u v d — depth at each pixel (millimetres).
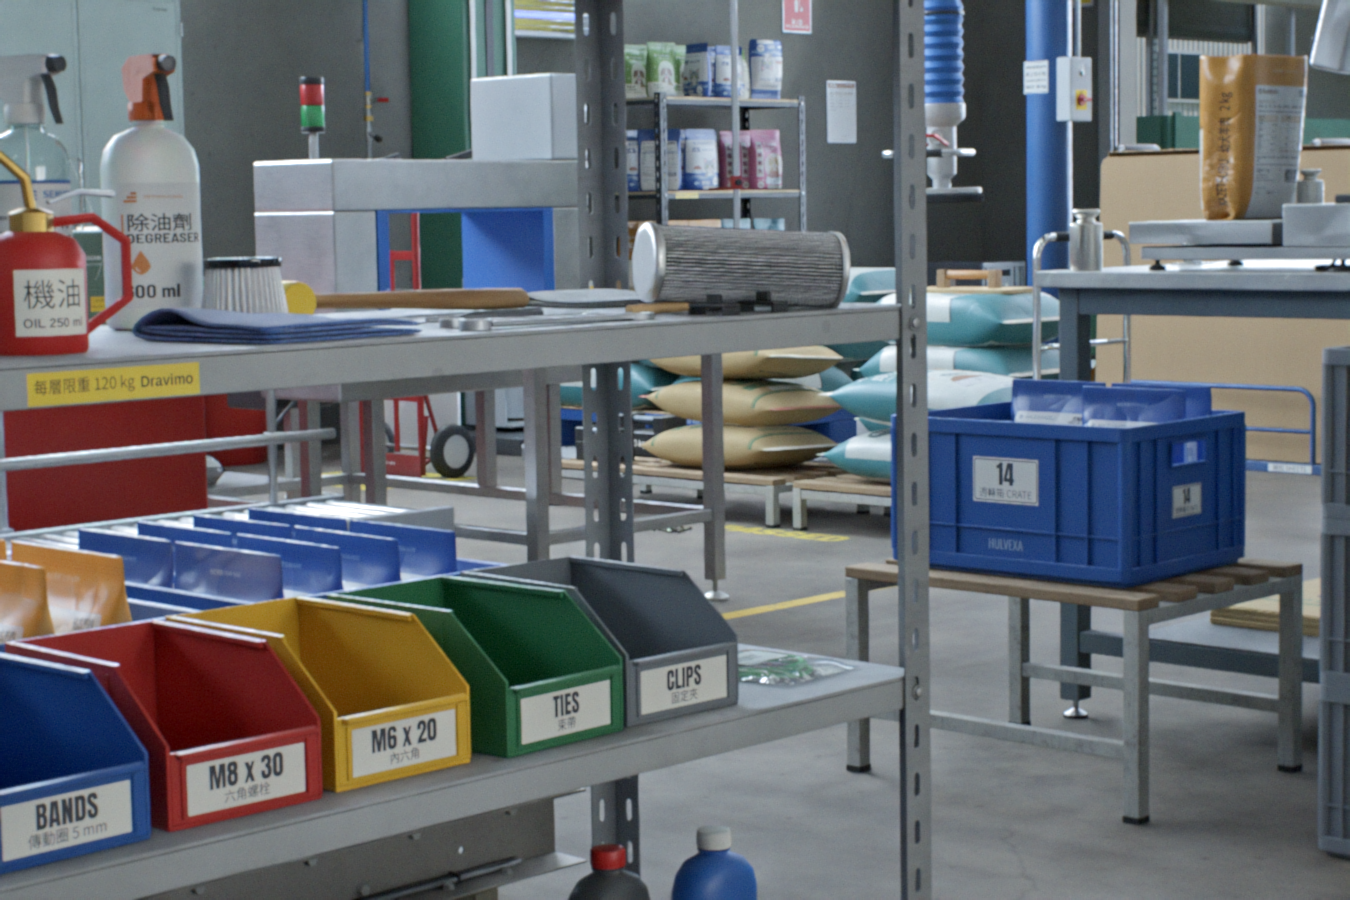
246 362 1949
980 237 13789
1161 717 4747
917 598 2570
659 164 11383
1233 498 4227
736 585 6485
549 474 6627
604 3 2838
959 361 7927
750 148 11985
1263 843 3811
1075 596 3982
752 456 7711
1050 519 4088
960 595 6256
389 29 10714
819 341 2441
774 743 4579
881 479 7353
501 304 2573
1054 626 5778
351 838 2051
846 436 9244
